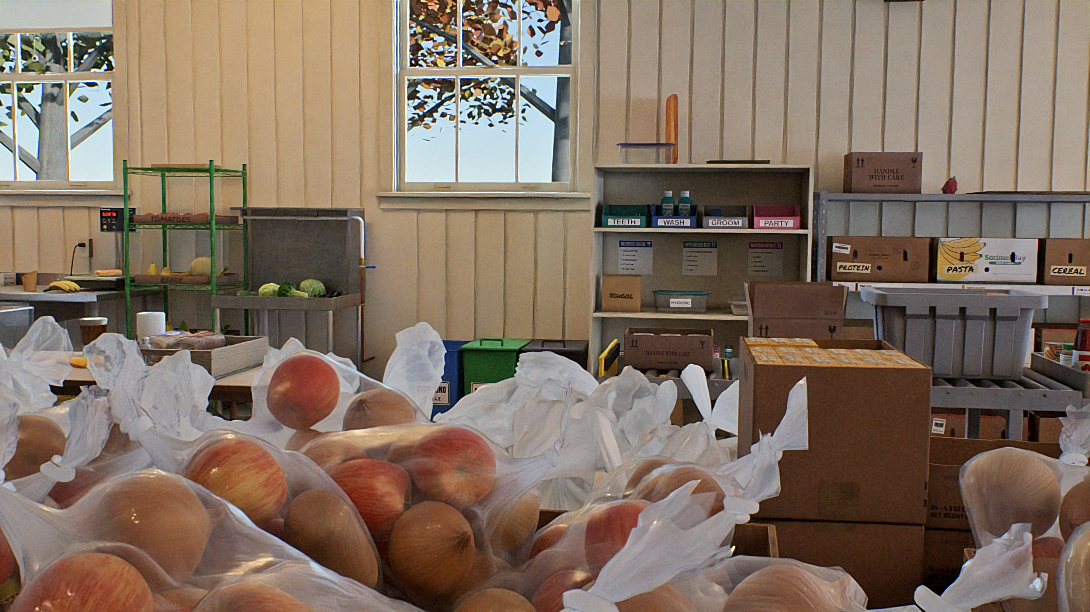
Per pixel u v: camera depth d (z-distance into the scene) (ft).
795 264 19.771
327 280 21.066
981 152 19.251
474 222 20.729
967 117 19.199
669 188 20.021
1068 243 17.657
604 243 20.285
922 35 19.212
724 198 19.879
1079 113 18.907
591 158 20.228
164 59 21.461
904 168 18.215
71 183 22.109
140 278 20.263
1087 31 18.787
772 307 12.251
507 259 20.729
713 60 19.806
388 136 20.801
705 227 18.470
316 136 21.085
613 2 20.006
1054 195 17.570
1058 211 19.083
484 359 18.850
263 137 21.254
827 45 19.476
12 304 19.762
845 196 18.080
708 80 19.847
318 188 21.158
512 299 20.726
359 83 20.898
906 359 4.465
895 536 4.247
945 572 4.517
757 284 13.064
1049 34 18.886
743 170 19.173
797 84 19.608
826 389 4.233
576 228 20.431
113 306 22.022
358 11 20.768
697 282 20.072
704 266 20.021
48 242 22.138
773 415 4.270
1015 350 11.878
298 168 21.191
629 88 20.125
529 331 20.722
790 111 19.663
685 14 19.821
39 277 22.085
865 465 4.240
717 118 19.873
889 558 4.254
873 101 19.426
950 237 19.115
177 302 21.798
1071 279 17.698
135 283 20.296
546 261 20.568
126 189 20.093
